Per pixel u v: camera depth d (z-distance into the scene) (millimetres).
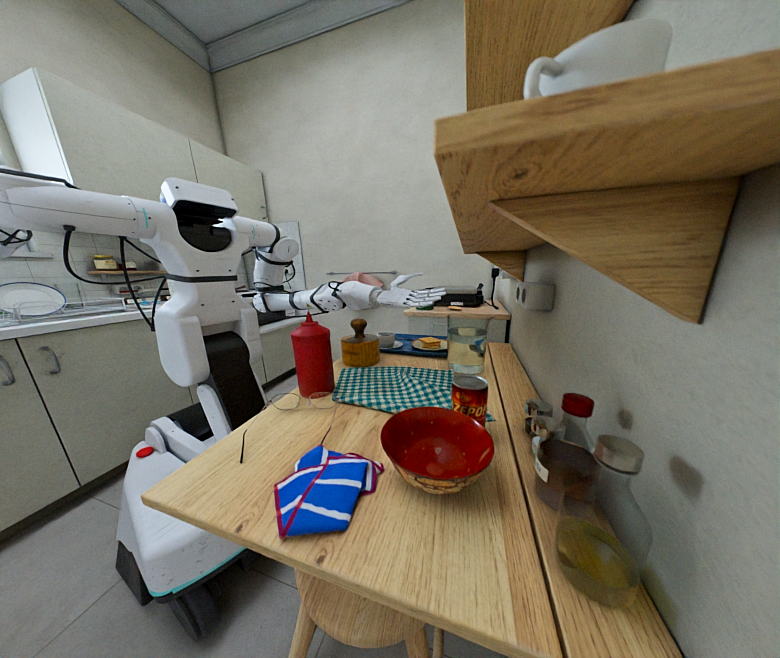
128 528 618
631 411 237
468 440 340
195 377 613
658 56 122
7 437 763
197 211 556
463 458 331
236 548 593
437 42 1418
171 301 614
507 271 733
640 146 109
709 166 133
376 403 480
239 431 424
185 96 1726
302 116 1757
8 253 749
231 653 557
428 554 233
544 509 274
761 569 130
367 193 1753
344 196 1809
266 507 284
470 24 282
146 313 1067
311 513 259
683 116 88
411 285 1823
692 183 154
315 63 1643
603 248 176
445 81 1452
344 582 219
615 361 266
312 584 399
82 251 1295
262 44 1692
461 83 1431
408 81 1508
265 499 294
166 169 1348
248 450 377
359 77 1584
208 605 554
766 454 131
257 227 686
